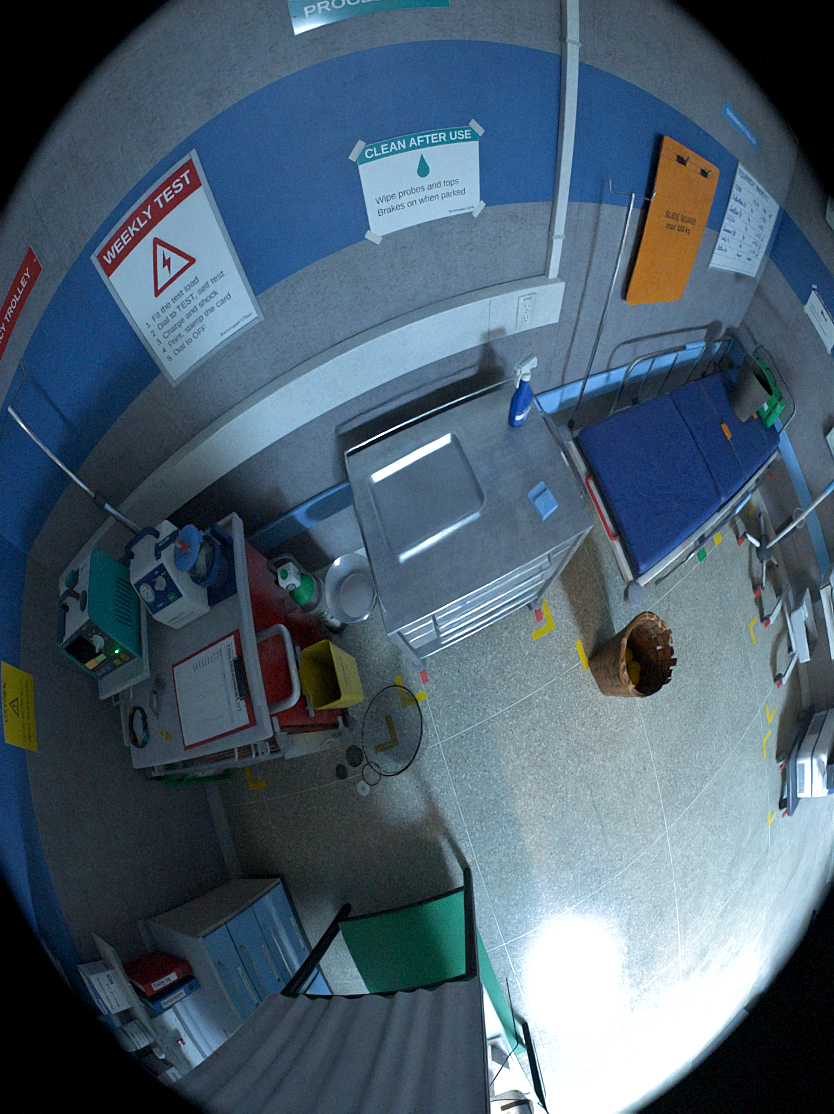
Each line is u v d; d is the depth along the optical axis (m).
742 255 0.794
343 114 0.393
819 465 0.849
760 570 1.525
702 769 1.257
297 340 0.801
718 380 1.323
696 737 1.336
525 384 0.896
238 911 0.892
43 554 0.676
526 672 1.643
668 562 1.164
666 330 1.255
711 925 0.765
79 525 0.753
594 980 0.928
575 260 0.859
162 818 1.043
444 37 0.280
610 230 0.766
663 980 0.723
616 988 0.844
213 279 0.549
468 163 0.556
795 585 1.261
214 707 0.787
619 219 0.729
